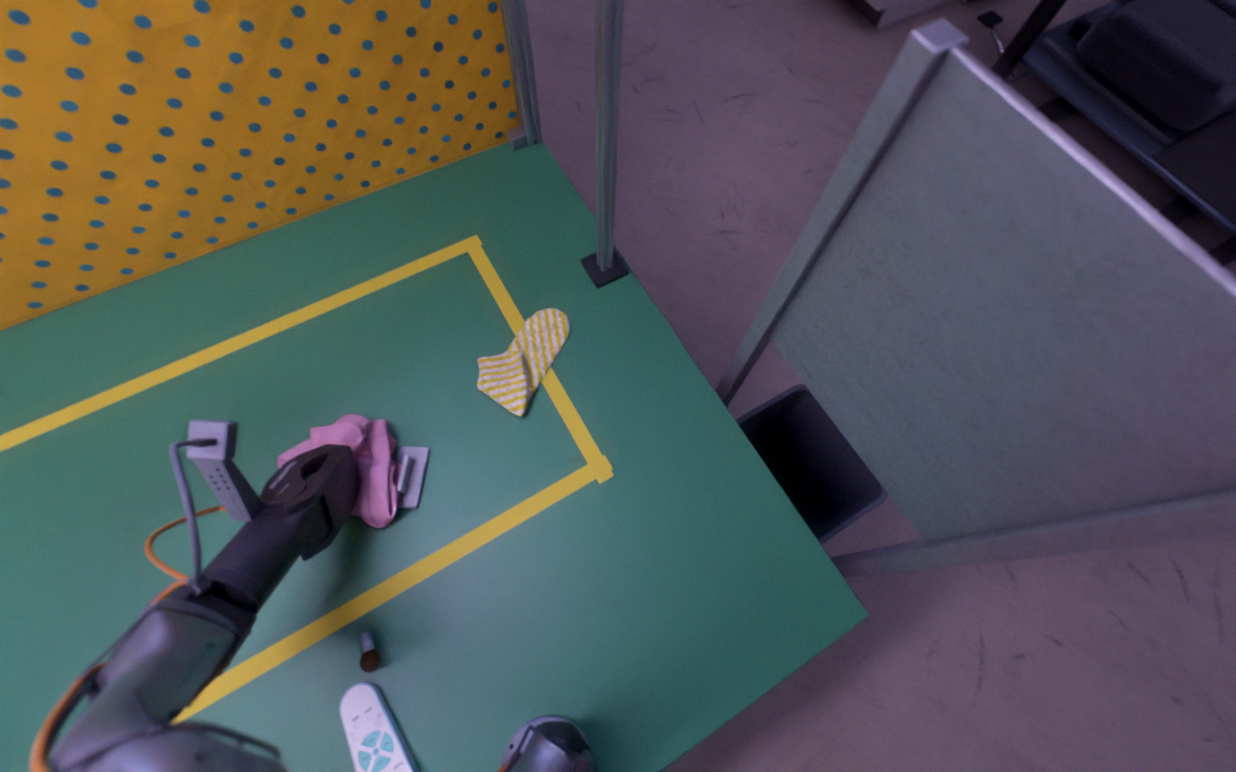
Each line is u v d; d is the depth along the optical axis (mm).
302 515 579
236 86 693
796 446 1333
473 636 664
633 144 2037
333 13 682
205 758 257
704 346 1704
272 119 749
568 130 2048
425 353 815
